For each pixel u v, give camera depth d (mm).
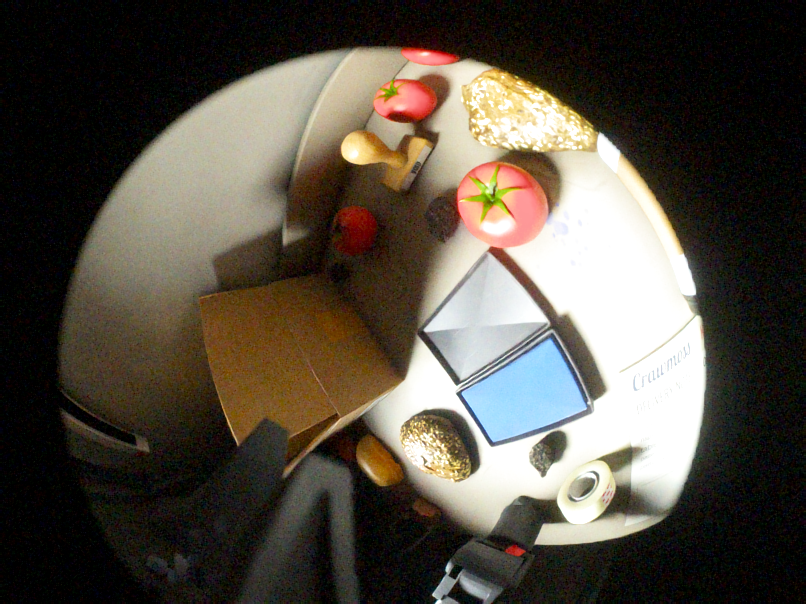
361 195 175
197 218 115
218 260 187
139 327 139
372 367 245
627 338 57
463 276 144
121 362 130
